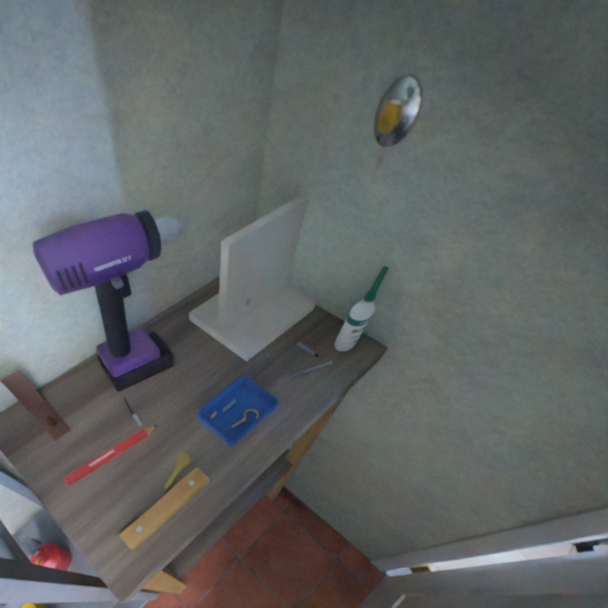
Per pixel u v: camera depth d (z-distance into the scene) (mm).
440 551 832
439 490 708
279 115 459
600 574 479
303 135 454
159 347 489
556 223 339
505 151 332
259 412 468
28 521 732
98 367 510
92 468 421
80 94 306
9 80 268
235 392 485
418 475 724
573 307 371
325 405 478
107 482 420
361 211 463
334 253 532
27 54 266
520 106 308
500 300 415
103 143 346
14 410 471
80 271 319
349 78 381
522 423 493
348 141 421
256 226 414
